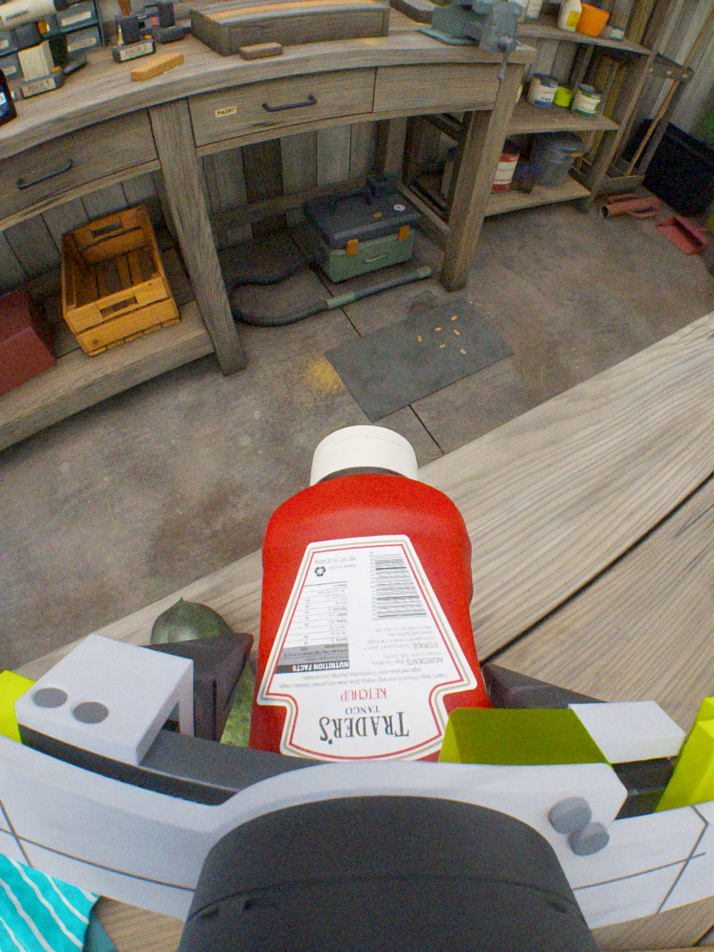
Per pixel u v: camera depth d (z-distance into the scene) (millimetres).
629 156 2433
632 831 54
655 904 55
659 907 55
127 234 1207
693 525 359
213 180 1384
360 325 1524
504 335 1598
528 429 383
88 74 631
